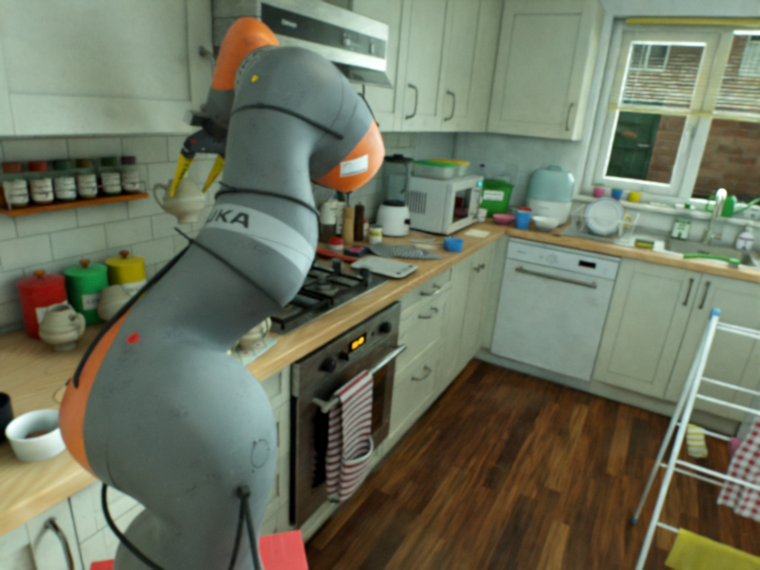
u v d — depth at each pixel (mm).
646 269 2551
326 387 1475
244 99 585
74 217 1305
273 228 555
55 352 1152
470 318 2756
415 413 2320
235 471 473
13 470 787
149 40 1040
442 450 2338
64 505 833
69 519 847
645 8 2715
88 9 919
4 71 819
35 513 747
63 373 1070
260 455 497
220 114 979
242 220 550
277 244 555
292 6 1176
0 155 1120
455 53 2391
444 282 2269
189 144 1006
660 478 2246
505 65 2858
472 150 3416
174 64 1106
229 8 1122
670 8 2658
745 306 2379
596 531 1925
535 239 2757
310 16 1239
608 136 3097
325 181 684
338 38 1355
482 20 2568
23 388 1004
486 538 1861
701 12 2595
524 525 1933
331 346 1444
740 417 2510
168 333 525
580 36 2629
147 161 1454
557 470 2256
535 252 2788
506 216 2958
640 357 2689
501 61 2863
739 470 1432
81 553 884
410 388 2204
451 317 2454
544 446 2418
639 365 2703
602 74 2962
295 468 1461
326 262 1965
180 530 479
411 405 2268
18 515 724
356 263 1913
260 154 567
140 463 451
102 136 1319
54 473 789
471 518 1950
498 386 2932
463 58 2488
